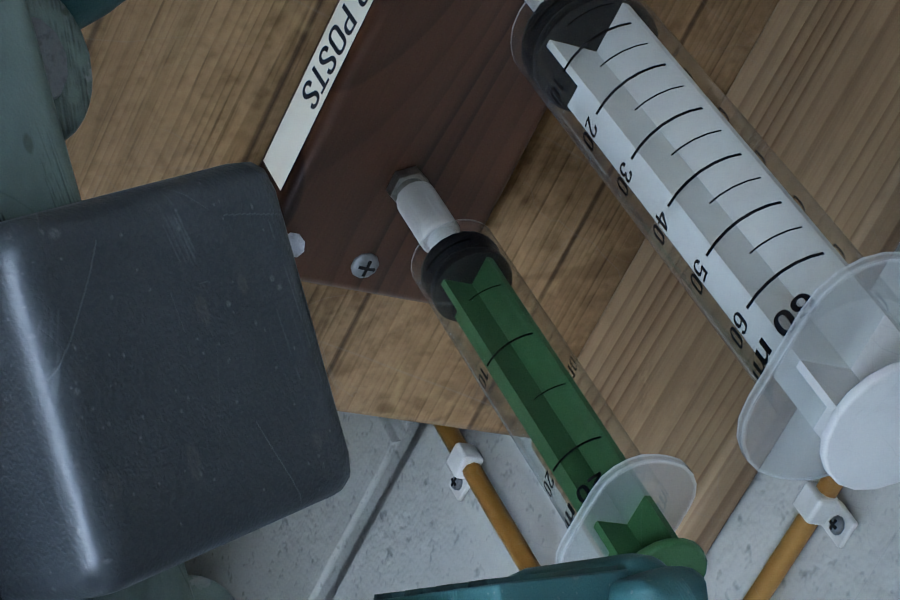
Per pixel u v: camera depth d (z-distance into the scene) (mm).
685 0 597
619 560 318
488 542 705
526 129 576
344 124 554
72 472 194
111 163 561
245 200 216
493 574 701
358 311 618
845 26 583
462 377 646
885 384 414
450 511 724
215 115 564
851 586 576
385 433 761
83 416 195
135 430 199
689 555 468
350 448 777
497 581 296
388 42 545
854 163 574
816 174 585
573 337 653
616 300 644
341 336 621
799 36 597
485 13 550
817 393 422
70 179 229
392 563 747
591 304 648
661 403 622
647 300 633
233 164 218
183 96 557
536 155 609
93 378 197
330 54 553
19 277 193
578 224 628
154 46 546
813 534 590
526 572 327
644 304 634
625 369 637
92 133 553
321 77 555
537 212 620
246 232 215
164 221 207
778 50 603
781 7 604
